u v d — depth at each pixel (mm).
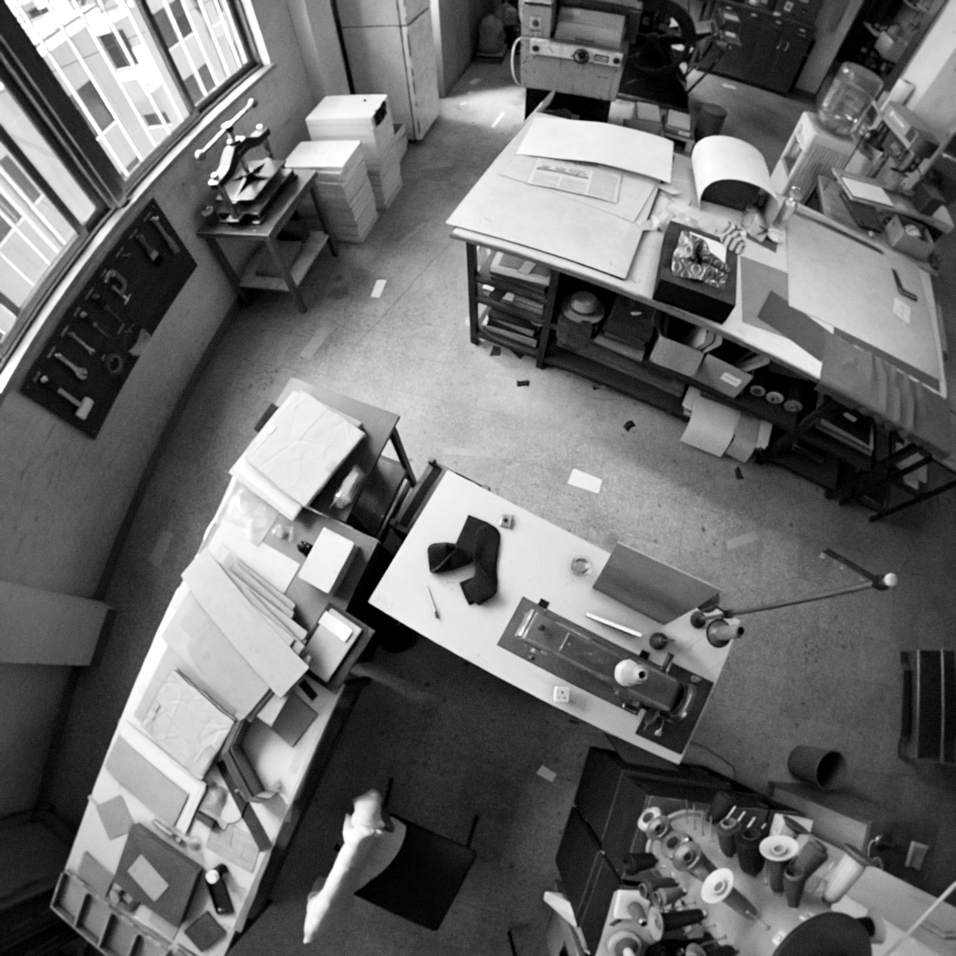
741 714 1958
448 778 1943
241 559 1576
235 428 2635
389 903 1385
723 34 2935
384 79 3010
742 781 1836
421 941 1643
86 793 1887
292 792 1293
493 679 2105
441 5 3044
